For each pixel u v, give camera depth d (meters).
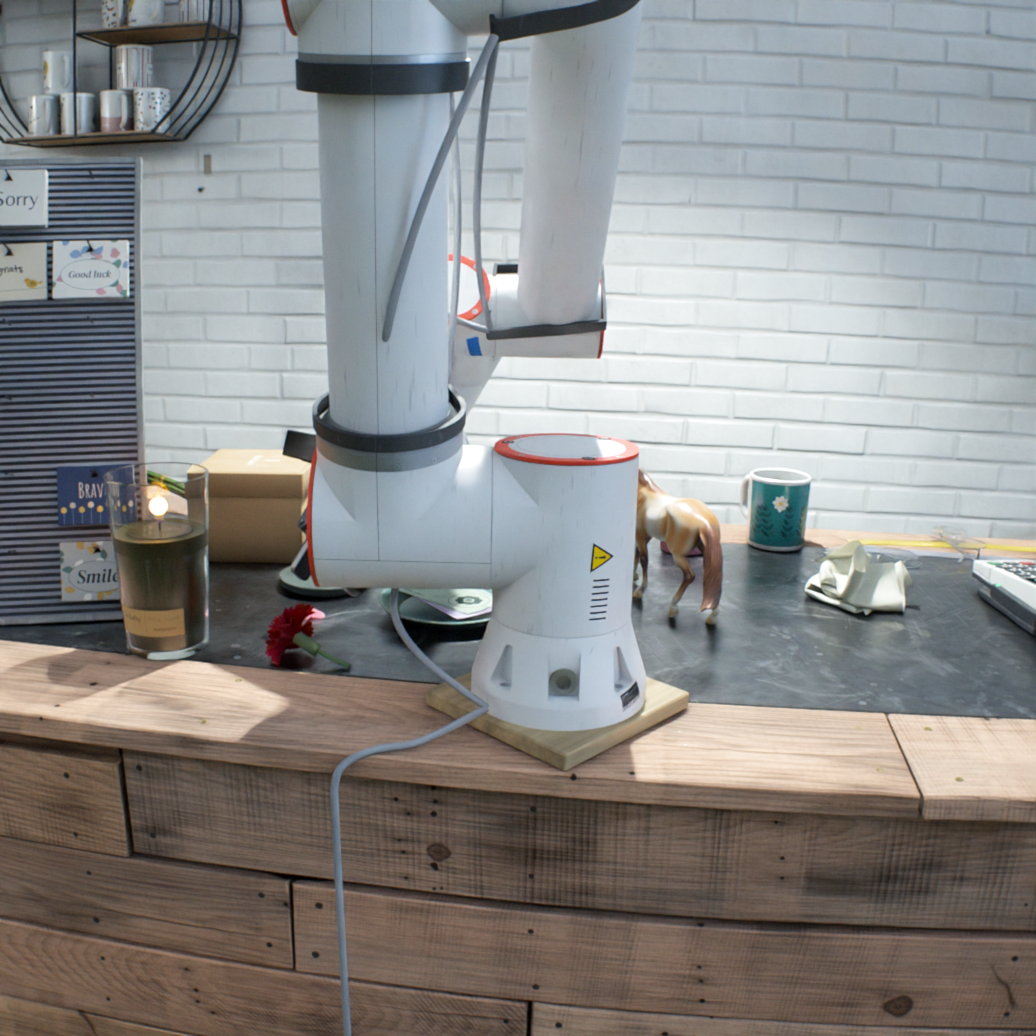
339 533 0.770
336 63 0.620
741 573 1.242
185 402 2.339
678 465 2.219
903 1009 0.804
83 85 2.195
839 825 0.774
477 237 0.793
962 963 0.787
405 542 0.774
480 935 0.839
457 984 0.855
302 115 2.150
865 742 0.810
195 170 2.211
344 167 0.663
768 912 0.800
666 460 2.221
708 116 2.042
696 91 2.032
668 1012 0.834
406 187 0.668
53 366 1.024
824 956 0.801
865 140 2.007
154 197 2.235
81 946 0.906
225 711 0.844
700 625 1.068
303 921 0.863
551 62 0.685
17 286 1.008
